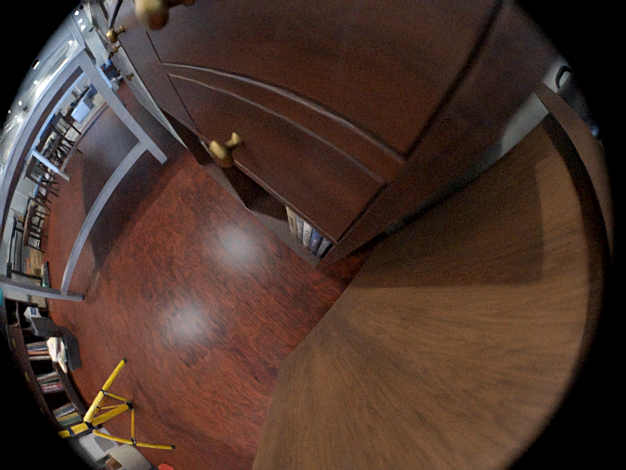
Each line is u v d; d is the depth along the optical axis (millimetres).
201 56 82
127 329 573
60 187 903
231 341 600
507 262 84
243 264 687
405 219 608
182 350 574
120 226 731
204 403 499
